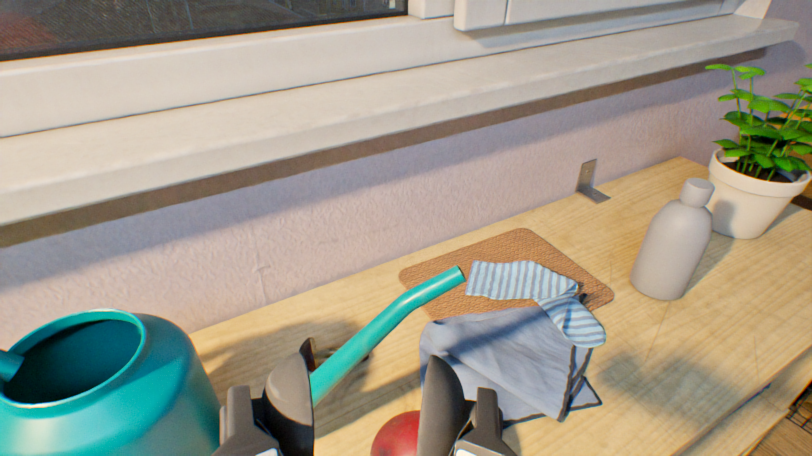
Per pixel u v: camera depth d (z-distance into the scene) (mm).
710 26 705
